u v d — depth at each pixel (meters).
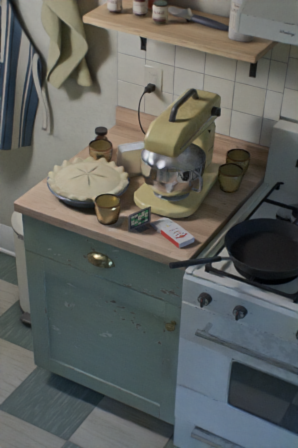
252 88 2.722
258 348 2.421
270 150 2.734
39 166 3.438
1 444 2.956
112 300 2.713
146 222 2.560
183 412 2.767
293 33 2.043
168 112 2.513
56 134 3.287
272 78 2.666
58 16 2.785
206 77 2.786
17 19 3.058
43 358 3.081
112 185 2.629
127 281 2.611
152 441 2.980
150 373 2.829
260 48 2.440
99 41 2.929
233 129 2.849
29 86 3.192
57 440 2.974
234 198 2.691
